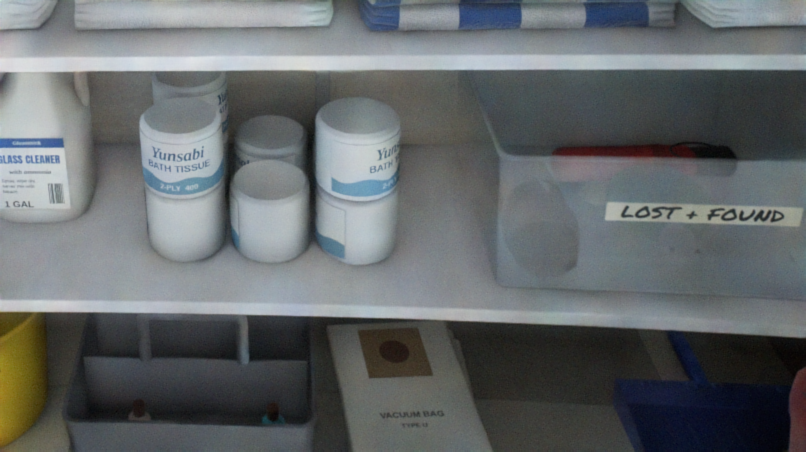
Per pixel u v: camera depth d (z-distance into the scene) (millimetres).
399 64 1110
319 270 1311
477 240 1356
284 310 1259
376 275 1297
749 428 1499
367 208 1276
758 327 1206
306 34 1168
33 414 1544
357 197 1270
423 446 1436
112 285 1304
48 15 1241
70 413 1453
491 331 1691
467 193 1457
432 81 1557
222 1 1186
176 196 1293
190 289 1288
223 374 1513
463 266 1308
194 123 1290
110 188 1511
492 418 1525
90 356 1524
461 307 1237
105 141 1651
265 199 1293
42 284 1313
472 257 1324
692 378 1528
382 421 1477
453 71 1547
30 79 1384
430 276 1292
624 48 1097
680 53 1081
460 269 1302
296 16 1170
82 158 1424
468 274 1293
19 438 1532
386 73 1558
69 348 1698
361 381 1546
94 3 1199
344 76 1566
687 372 1541
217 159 1300
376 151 1244
